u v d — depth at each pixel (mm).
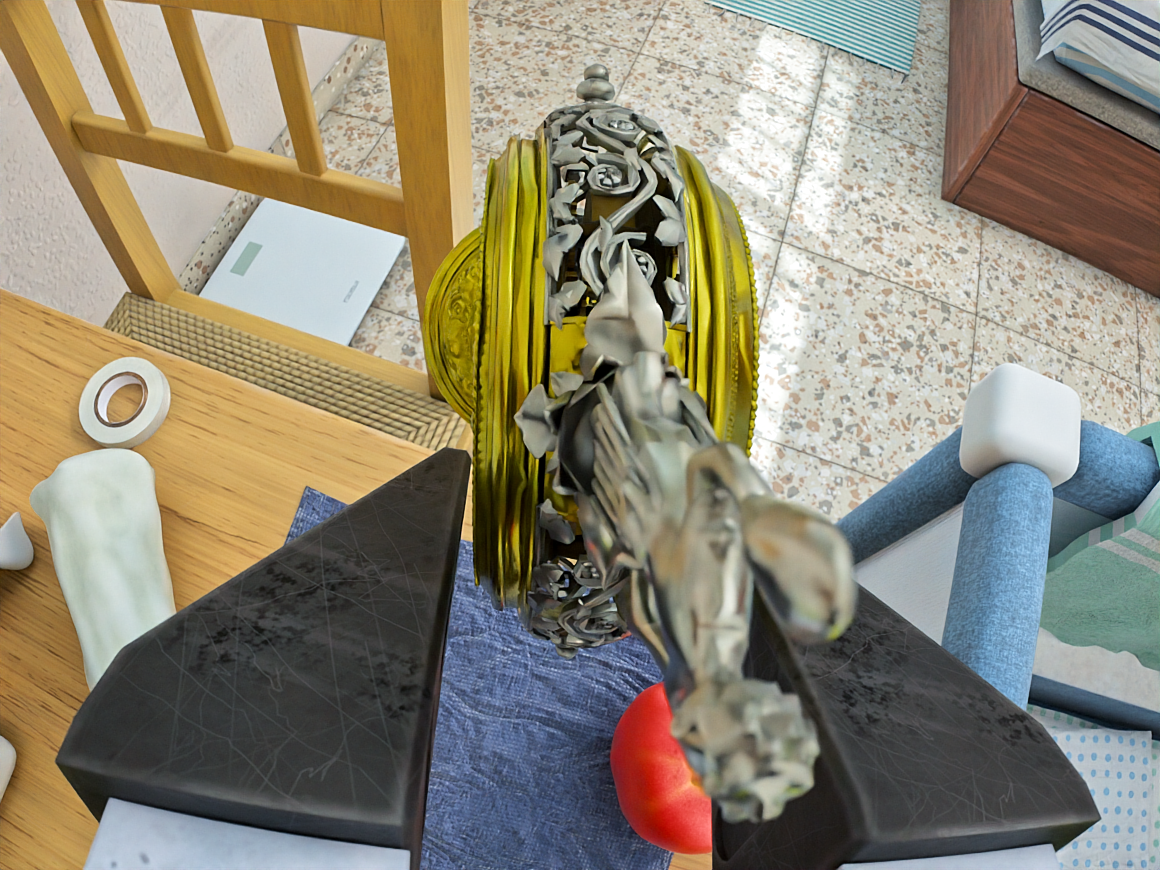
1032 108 1102
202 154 479
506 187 69
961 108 1371
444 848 269
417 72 361
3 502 311
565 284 62
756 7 1573
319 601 64
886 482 1137
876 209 1354
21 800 260
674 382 51
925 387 1207
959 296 1287
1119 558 389
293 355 660
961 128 1341
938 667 70
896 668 69
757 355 71
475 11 1523
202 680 52
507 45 1479
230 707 50
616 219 63
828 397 1189
